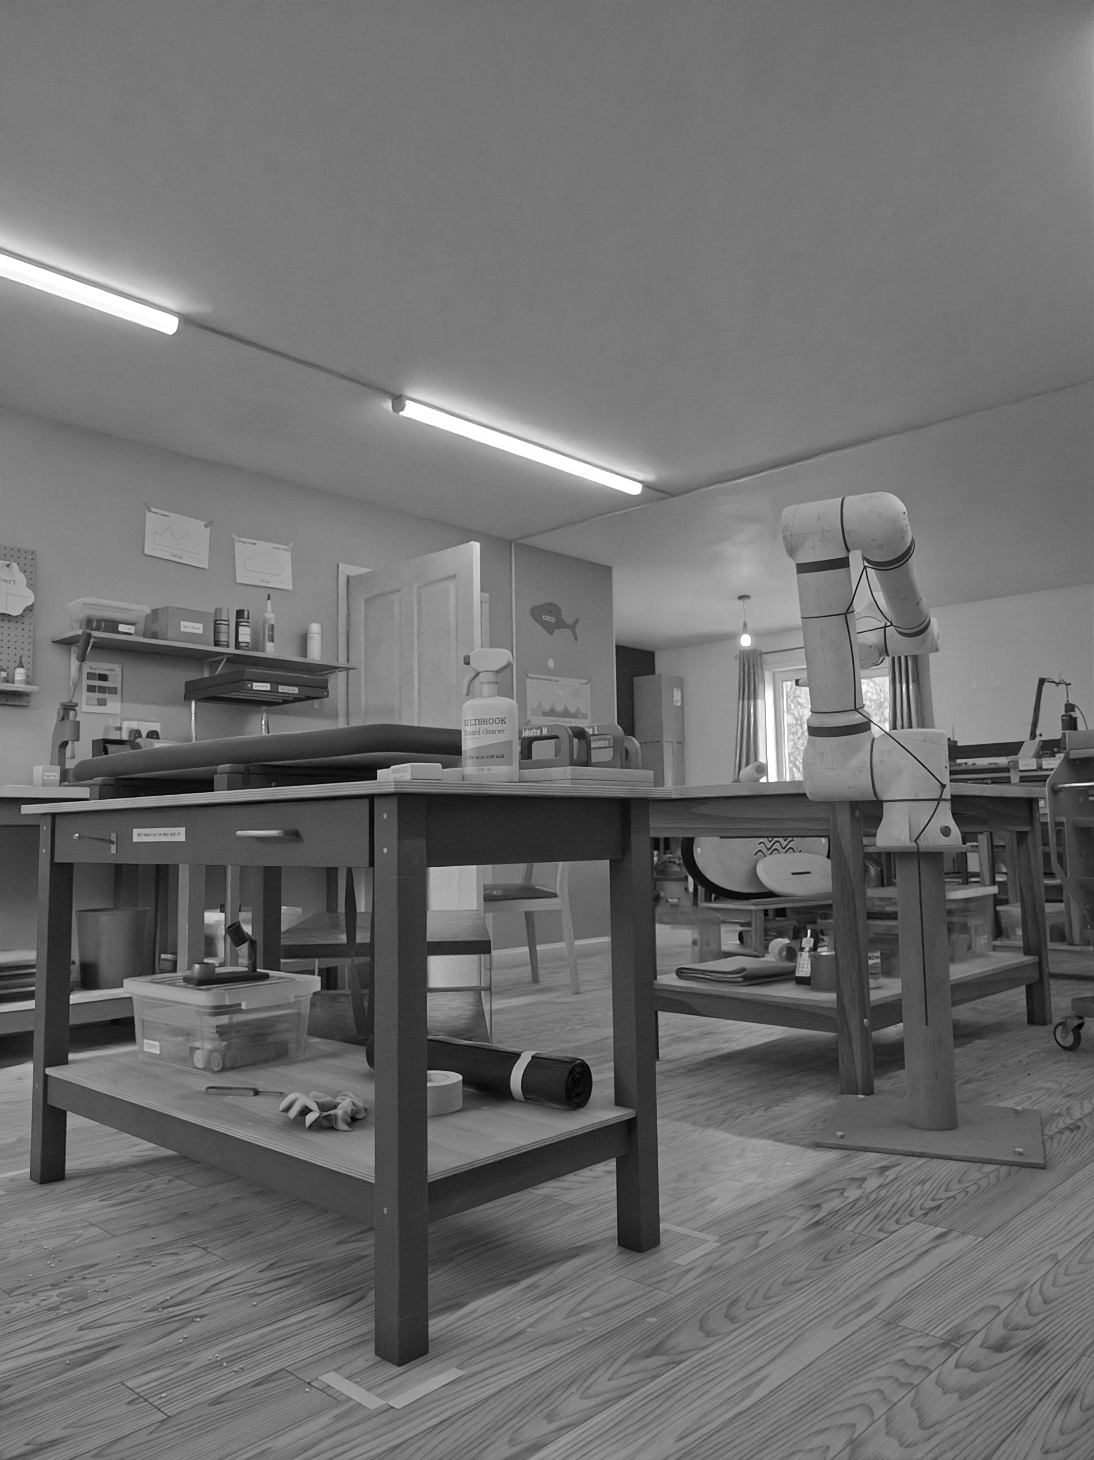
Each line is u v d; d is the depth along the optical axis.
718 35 2.303
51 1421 1.355
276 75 2.404
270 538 5.056
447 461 4.903
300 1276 1.791
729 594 7.749
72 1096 2.230
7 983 3.538
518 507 5.609
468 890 4.629
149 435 4.533
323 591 5.252
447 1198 1.588
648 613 8.379
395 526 5.616
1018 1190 2.161
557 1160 1.761
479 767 1.712
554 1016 4.300
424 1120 1.545
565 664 6.497
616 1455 1.263
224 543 4.877
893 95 2.500
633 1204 1.884
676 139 2.647
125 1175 2.345
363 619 5.266
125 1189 2.251
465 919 3.571
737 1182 2.236
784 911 8.979
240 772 1.926
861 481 5.273
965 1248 1.868
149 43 2.301
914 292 3.421
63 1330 1.607
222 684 4.366
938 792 2.613
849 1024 2.957
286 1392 1.418
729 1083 3.114
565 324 3.600
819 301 3.470
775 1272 1.778
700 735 9.746
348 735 1.866
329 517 5.313
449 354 3.812
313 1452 1.278
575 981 4.897
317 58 2.353
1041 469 5.136
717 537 6.240
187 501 4.760
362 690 5.231
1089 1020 4.033
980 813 3.679
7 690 4.066
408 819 1.567
